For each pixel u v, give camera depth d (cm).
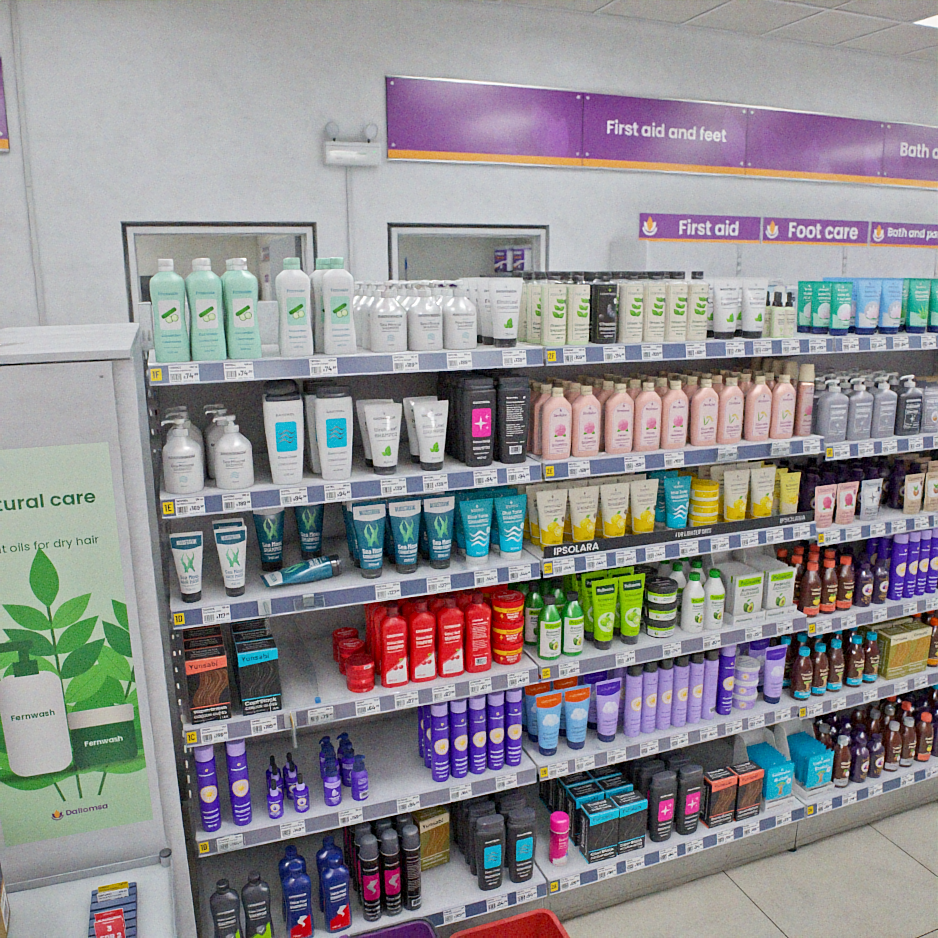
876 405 242.2
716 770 246.4
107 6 385.5
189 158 413.2
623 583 225.9
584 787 239.3
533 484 226.2
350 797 210.5
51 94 385.5
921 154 572.6
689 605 234.2
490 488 220.7
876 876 247.5
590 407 207.9
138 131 402.4
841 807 263.8
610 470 210.8
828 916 232.2
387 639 202.8
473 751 218.5
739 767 247.6
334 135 429.4
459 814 230.7
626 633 228.1
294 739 189.8
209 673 187.5
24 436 155.2
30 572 160.7
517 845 219.5
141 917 163.2
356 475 193.2
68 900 167.3
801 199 547.0
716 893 242.9
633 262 479.2
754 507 238.2
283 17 413.9
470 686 210.3
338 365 181.0
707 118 507.5
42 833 172.4
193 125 410.5
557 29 464.6
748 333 221.3
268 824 199.5
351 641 215.2
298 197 435.9
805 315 242.7
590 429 209.3
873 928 226.9
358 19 426.7
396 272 462.9
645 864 234.2
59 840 174.0
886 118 557.8
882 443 242.6
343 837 228.5
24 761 167.9
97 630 167.6
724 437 224.8
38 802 170.7
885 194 571.0
